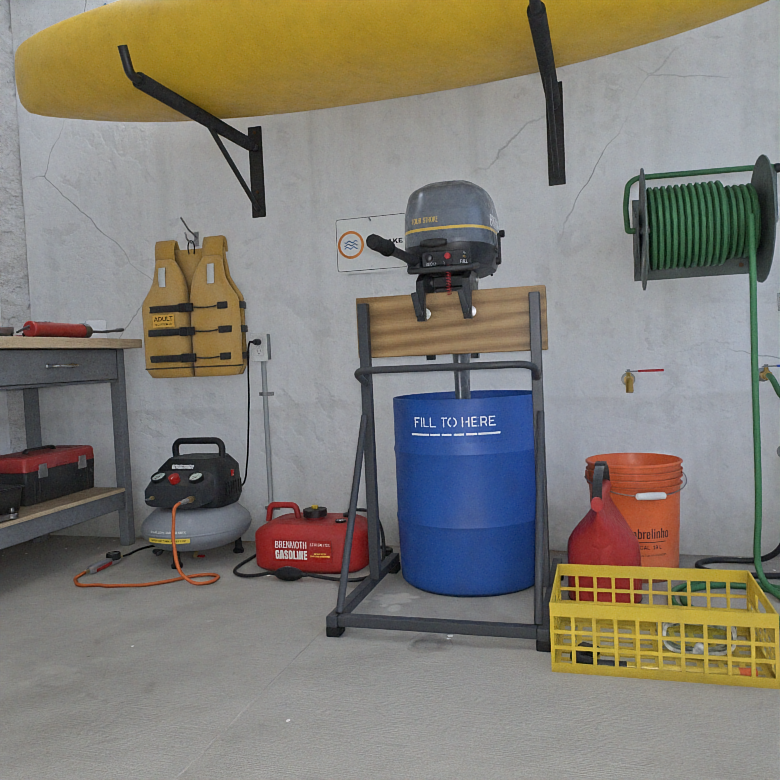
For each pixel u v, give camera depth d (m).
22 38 3.153
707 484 2.475
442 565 2.172
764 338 2.400
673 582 2.217
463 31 2.017
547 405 2.611
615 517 2.014
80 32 2.282
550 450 2.616
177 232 2.993
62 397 3.200
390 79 2.271
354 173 2.765
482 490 2.131
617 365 2.535
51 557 2.859
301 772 1.282
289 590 2.309
